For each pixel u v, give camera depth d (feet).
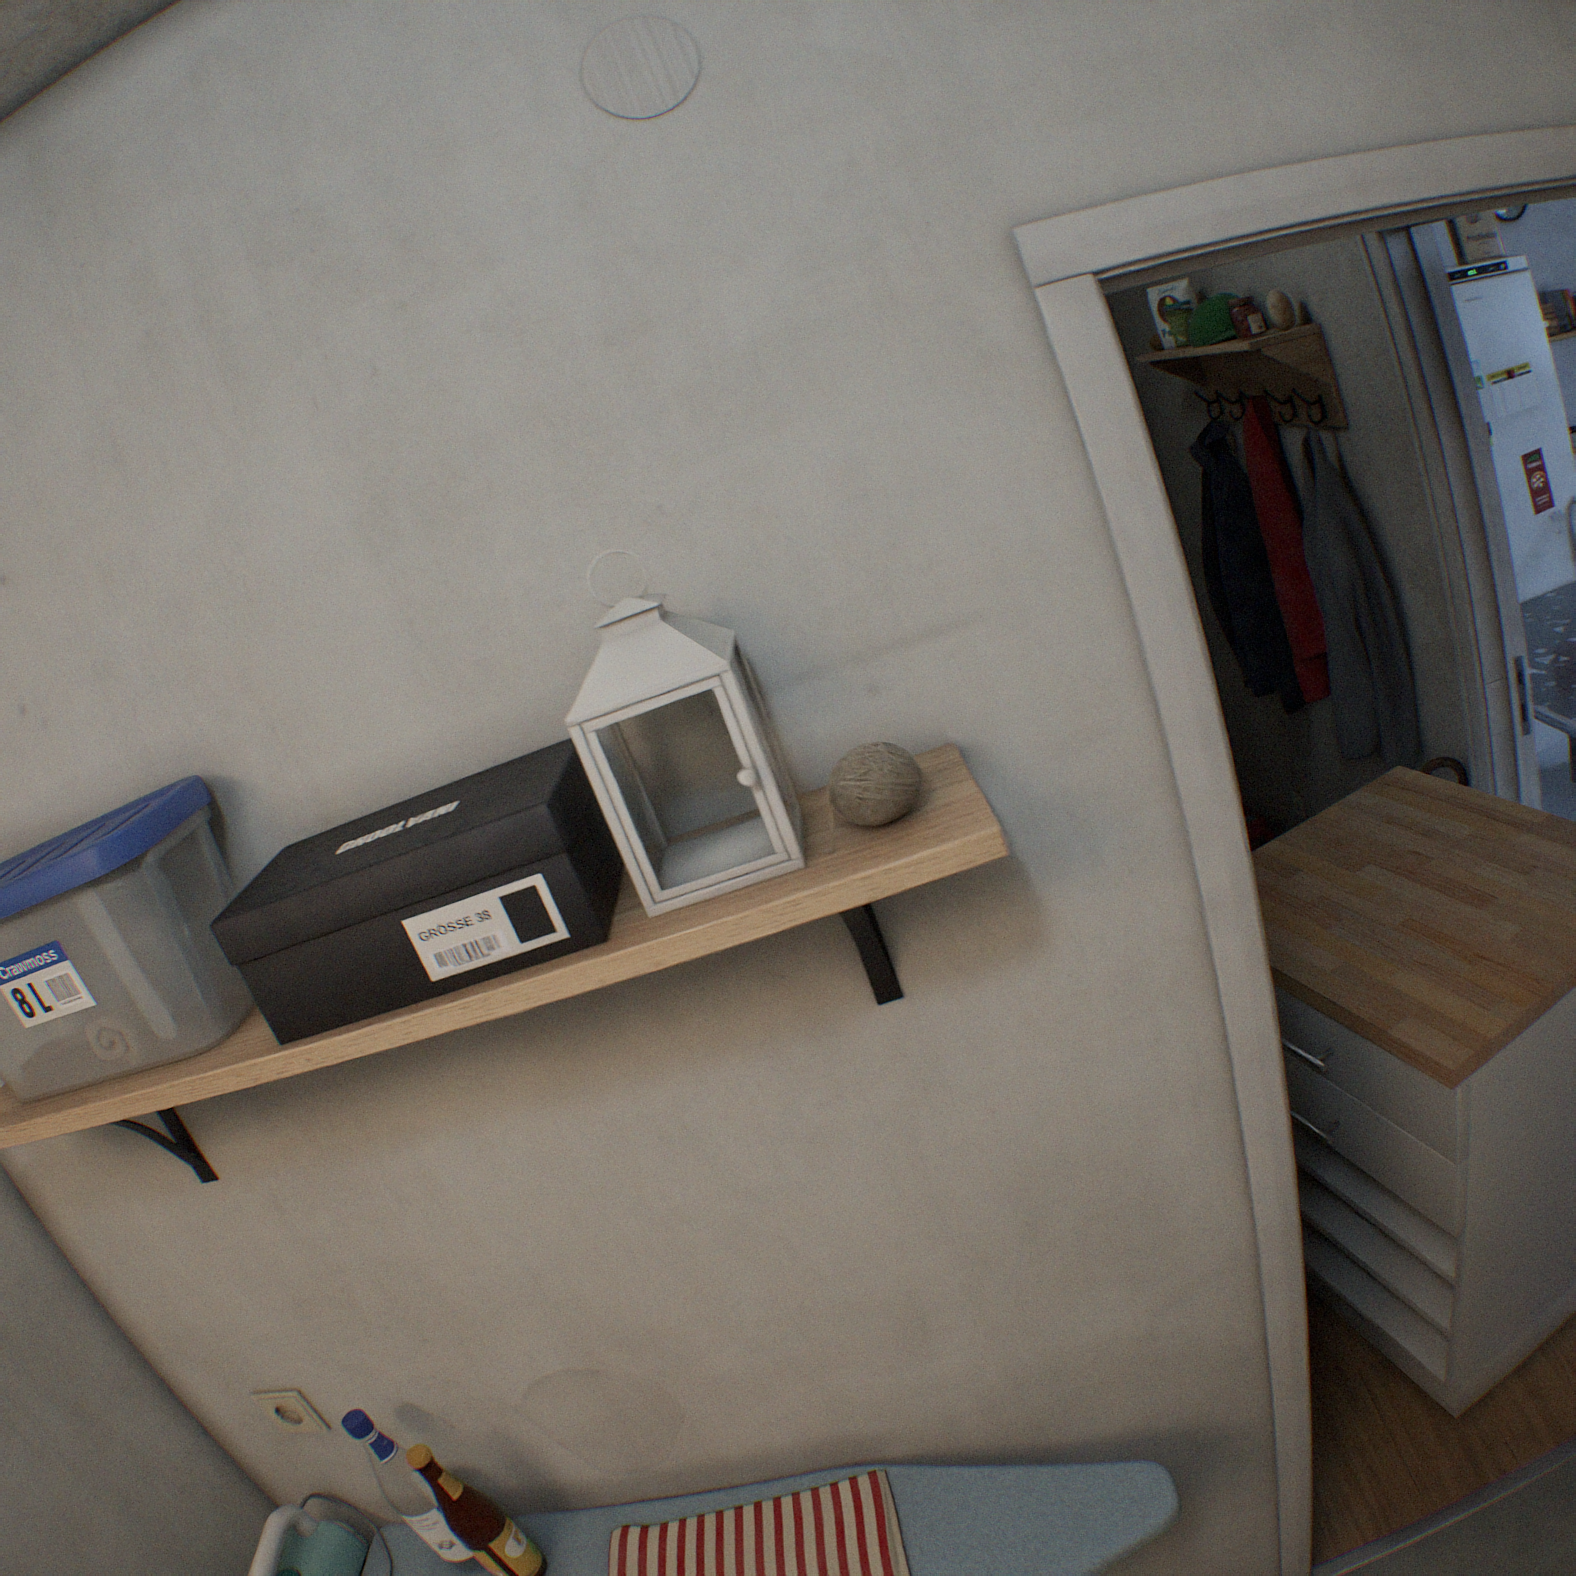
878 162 2.538
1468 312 9.316
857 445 2.765
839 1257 3.540
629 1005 3.240
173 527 2.808
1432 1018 4.489
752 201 2.573
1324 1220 6.053
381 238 2.584
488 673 2.943
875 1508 3.474
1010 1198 3.467
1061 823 3.069
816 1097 3.337
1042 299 2.608
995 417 2.739
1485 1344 4.882
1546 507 9.911
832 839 2.648
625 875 2.915
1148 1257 3.567
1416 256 5.645
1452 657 6.857
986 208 2.572
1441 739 7.404
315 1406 3.864
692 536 2.836
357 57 2.419
